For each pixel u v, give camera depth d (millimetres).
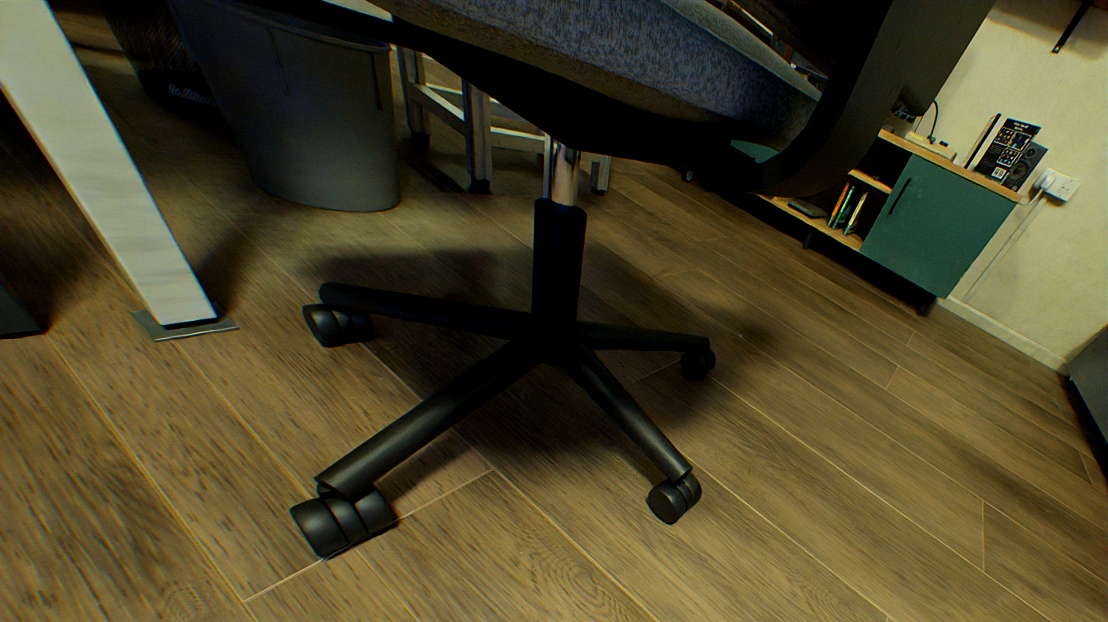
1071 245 1601
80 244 464
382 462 332
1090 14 1343
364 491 336
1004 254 1713
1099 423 1220
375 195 724
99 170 336
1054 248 1631
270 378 428
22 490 295
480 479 430
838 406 832
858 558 543
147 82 761
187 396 384
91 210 344
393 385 477
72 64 302
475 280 694
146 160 613
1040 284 1702
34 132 306
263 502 344
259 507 340
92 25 875
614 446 532
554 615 361
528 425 506
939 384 1138
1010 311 1795
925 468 776
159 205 554
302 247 597
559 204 395
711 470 564
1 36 277
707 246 1294
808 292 1323
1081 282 1631
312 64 570
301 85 577
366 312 493
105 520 299
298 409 414
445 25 135
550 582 380
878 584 522
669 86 195
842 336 1139
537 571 383
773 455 638
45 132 309
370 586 328
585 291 803
